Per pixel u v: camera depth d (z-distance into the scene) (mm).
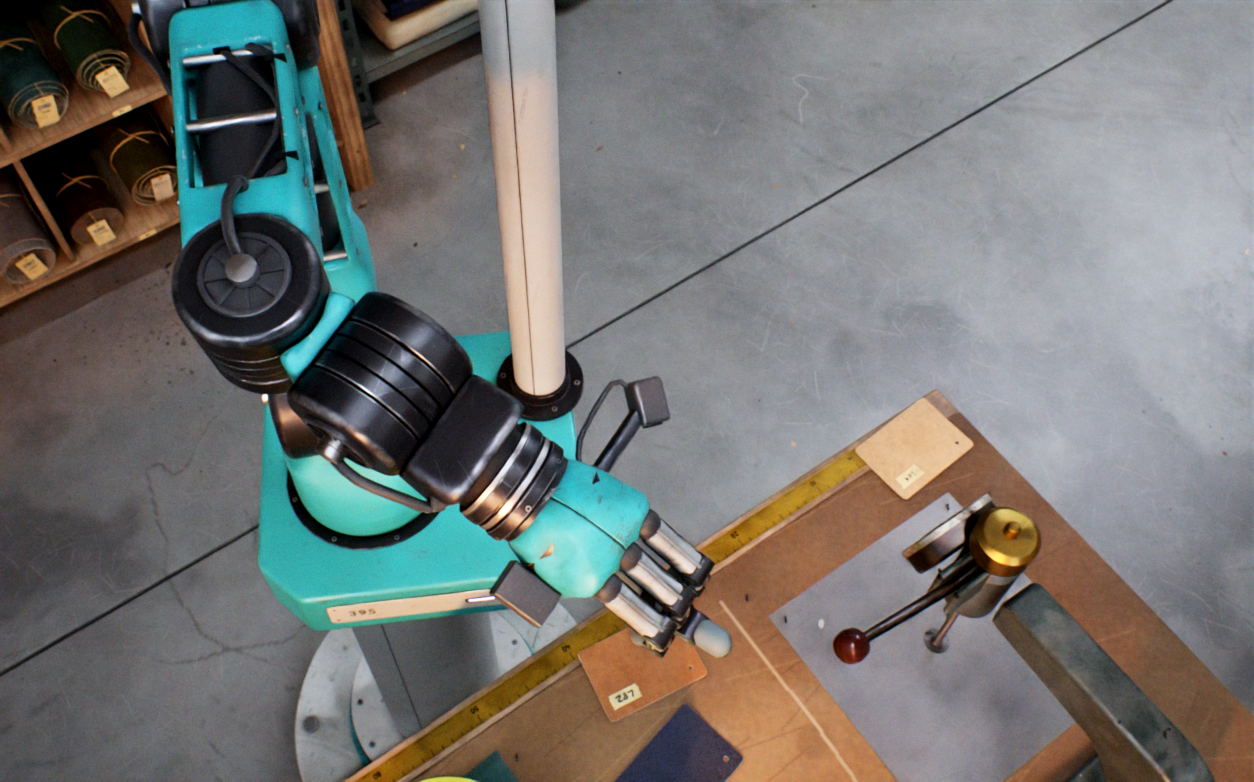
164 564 2122
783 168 2602
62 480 2210
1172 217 2526
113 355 2353
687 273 2454
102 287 2439
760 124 2670
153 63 730
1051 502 2181
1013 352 2351
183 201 652
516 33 830
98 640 2050
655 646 652
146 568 2119
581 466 653
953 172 2593
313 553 1162
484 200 2558
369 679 1869
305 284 620
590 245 2493
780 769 1100
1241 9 2856
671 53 2788
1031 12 2851
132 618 2071
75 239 2264
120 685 2009
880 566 1203
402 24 2579
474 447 630
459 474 624
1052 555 1210
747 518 1231
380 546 1164
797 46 2797
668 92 2723
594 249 2488
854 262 2467
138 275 2455
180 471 2219
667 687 1138
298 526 1178
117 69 2053
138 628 2061
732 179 2586
